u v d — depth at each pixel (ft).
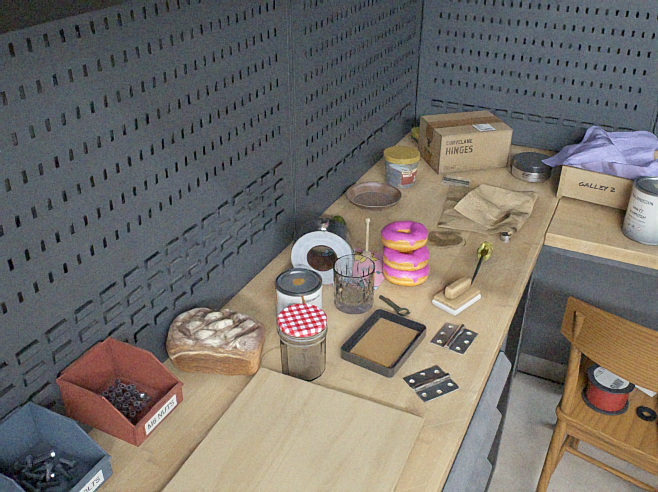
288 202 4.886
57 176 2.827
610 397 5.694
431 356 3.948
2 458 2.871
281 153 4.611
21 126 2.602
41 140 2.707
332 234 4.381
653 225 4.996
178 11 3.288
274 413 3.474
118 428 3.033
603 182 5.489
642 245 5.079
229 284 4.375
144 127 3.258
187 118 3.553
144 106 3.222
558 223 5.380
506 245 5.074
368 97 5.838
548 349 8.068
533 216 5.484
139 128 3.226
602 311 4.976
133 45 3.058
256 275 4.704
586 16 5.970
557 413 5.809
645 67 5.952
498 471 7.081
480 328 4.183
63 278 2.997
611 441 5.548
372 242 5.109
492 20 6.598
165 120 3.391
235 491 3.048
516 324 5.287
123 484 3.140
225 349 3.632
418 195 5.817
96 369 3.301
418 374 3.800
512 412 7.832
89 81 2.867
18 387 2.903
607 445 5.671
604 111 6.285
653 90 6.012
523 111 6.627
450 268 4.790
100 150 3.022
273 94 4.323
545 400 8.006
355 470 3.154
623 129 6.267
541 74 6.381
